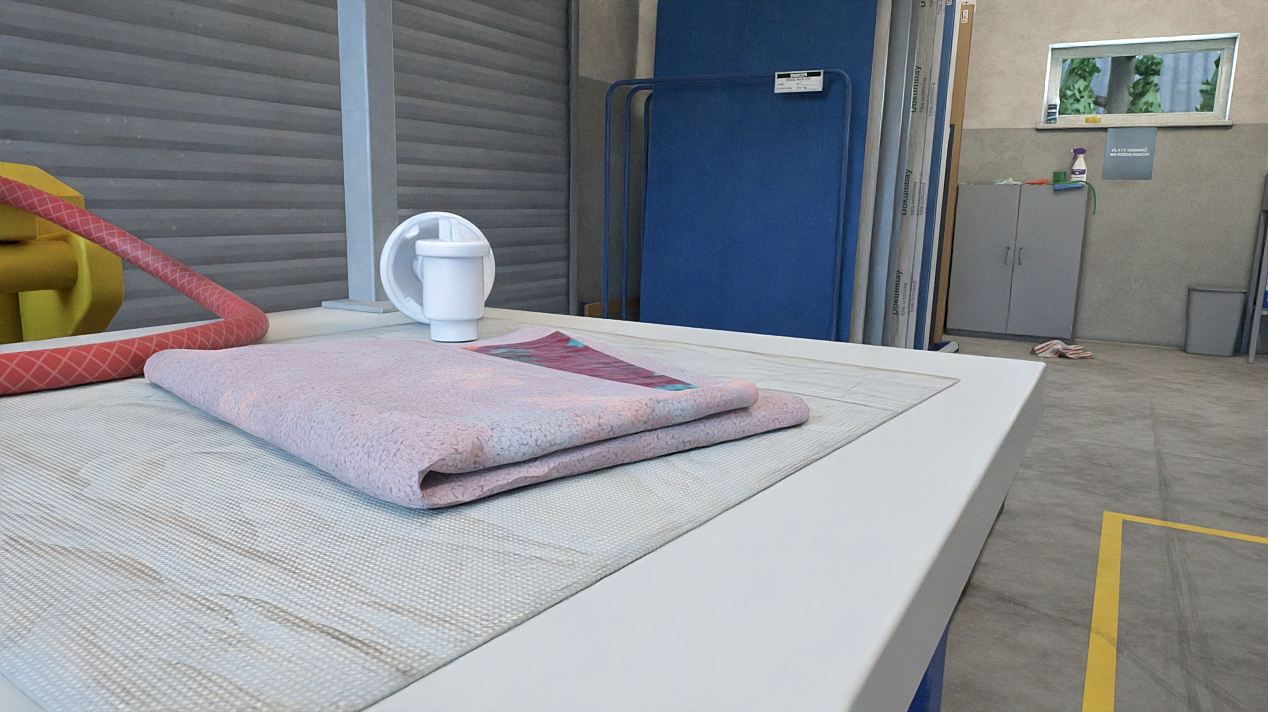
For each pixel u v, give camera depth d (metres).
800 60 3.629
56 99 2.026
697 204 3.914
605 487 0.224
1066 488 2.822
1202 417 3.836
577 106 3.832
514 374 0.298
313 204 2.698
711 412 0.258
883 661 0.151
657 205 4.014
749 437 0.274
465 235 0.493
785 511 0.213
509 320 0.524
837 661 0.144
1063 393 4.278
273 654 0.139
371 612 0.154
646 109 4.221
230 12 2.400
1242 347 5.586
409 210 3.062
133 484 0.219
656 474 0.235
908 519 0.209
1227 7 5.385
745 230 3.810
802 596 0.167
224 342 0.385
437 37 3.099
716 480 0.231
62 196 0.590
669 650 0.146
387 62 0.565
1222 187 5.538
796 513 0.212
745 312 3.841
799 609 0.162
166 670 0.134
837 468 0.249
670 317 4.027
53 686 0.129
